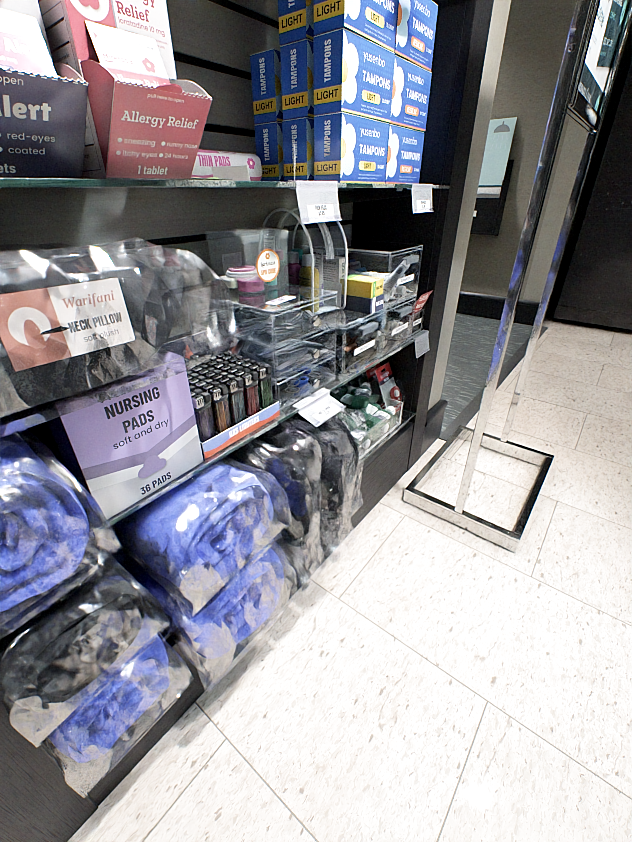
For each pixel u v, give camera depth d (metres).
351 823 0.511
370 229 0.920
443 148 0.757
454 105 0.718
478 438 0.832
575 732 0.595
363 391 0.934
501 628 0.741
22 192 0.437
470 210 0.953
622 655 0.693
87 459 0.361
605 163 2.009
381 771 0.558
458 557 0.886
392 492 1.080
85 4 0.268
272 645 0.717
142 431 0.400
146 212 0.553
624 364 1.858
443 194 0.791
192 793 0.538
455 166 0.771
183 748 0.583
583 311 2.331
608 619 0.753
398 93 0.584
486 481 1.117
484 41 0.705
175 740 0.592
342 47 0.467
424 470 1.092
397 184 0.622
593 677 0.663
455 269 0.997
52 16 0.274
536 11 1.843
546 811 0.518
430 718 0.614
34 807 0.435
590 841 0.493
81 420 0.346
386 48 0.530
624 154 1.951
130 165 0.317
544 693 0.643
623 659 0.687
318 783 0.547
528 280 2.327
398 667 0.682
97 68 0.267
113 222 0.523
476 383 1.686
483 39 0.700
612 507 1.020
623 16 0.693
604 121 2.069
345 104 0.501
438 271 0.869
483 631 0.736
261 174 0.573
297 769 0.561
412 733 0.597
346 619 0.760
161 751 0.580
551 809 0.520
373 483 0.968
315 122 0.526
